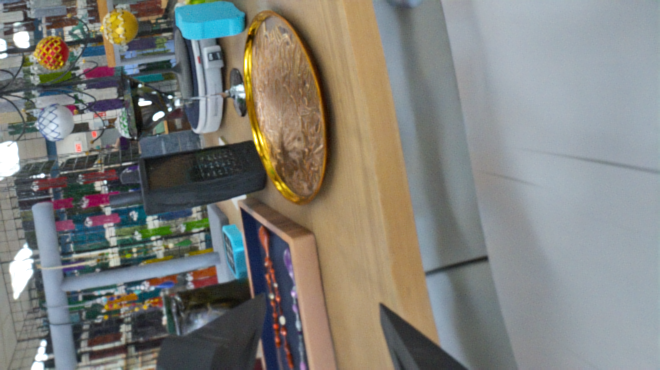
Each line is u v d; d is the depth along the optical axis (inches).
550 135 6.81
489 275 11.30
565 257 6.89
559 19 6.43
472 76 8.36
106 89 100.16
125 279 28.65
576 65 6.27
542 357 7.65
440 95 12.18
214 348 4.73
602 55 5.93
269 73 16.44
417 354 4.78
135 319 99.49
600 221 6.31
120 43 26.69
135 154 102.23
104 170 99.34
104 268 97.27
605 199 6.19
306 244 13.64
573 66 6.32
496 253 8.21
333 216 12.22
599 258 6.42
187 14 19.52
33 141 317.61
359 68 10.18
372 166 9.81
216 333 5.53
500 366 10.87
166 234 100.41
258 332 6.41
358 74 10.15
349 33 10.33
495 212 8.11
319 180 12.13
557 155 6.74
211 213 31.09
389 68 12.15
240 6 19.53
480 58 8.10
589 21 6.03
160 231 99.23
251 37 17.77
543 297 7.39
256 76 18.15
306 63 12.80
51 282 27.84
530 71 7.02
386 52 12.24
